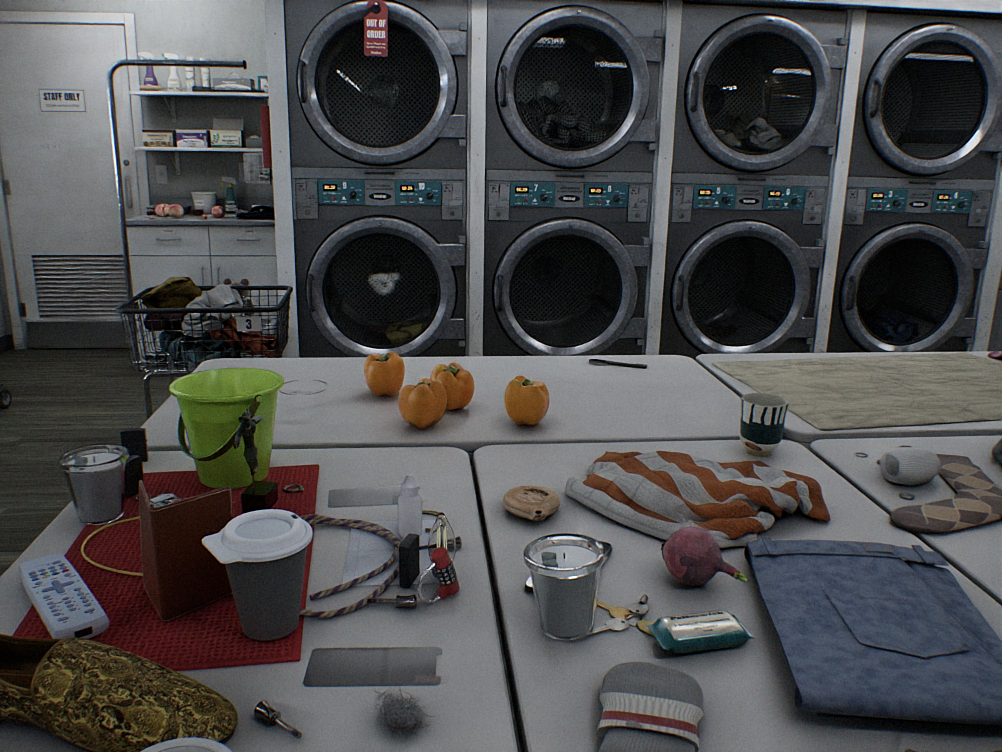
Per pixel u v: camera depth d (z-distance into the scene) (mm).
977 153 4463
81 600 921
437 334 4374
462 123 4103
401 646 896
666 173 4296
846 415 1673
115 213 5234
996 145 4410
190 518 918
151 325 3391
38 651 801
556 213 4320
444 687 830
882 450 1500
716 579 1046
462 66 4078
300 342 4366
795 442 1602
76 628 873
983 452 1498
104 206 5215
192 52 5026
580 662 874
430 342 4382
